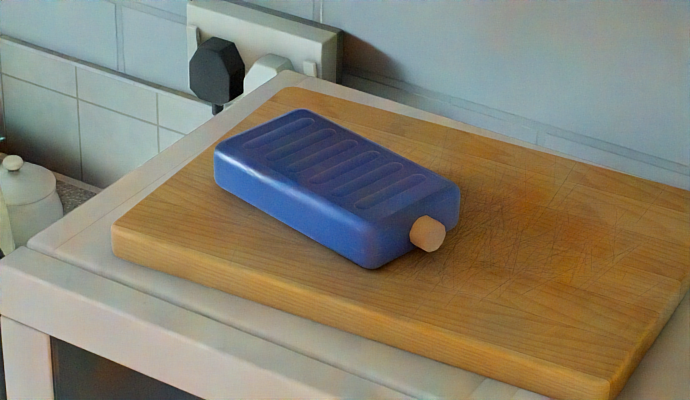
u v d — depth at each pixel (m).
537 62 1.473
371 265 1.153
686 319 1.157
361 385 1.091
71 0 1.736
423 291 1.139
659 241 1.197
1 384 1.370
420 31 1.525
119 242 1.197
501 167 1.280
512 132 1.517
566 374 1.066
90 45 1.747
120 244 1.197
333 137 1.242
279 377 1.099
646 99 1.432
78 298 1.171
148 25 1.694
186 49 1.681
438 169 1.276
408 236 1.164
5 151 1.869
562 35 1.449
